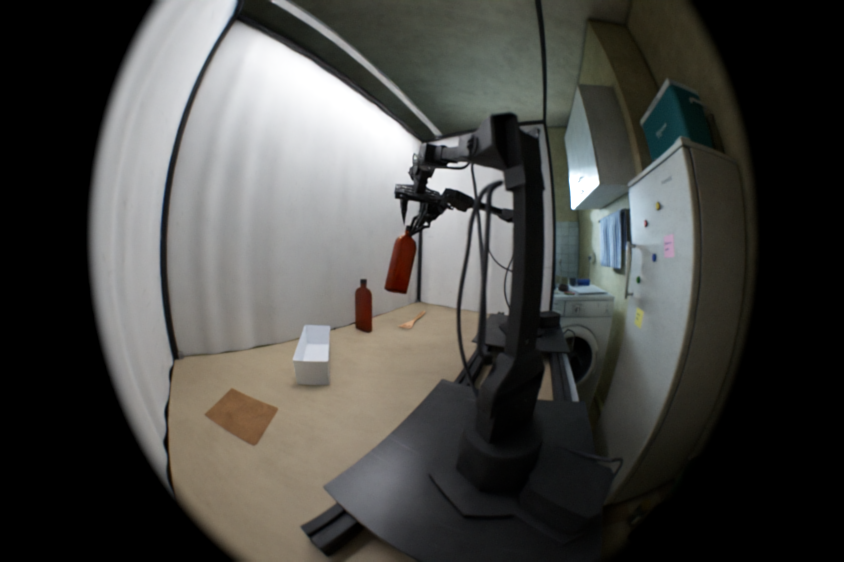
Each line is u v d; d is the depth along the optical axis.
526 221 0.200
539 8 0.362
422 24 1.227
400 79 1.930
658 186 0.390
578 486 0.075
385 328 0.897
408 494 0.149
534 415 0.204
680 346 0.176
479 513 0.108
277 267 0.590
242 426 0.180
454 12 1.085
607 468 0.071
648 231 0.492
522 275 0.199
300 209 0.687
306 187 0.707
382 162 1.111
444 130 2.995
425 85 2.026
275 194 0.580
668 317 0.286
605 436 0.448
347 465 0.210
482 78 1.818
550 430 0.228
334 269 0.840
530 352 0.201
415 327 0.938
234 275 0.439
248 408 0.233
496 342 0.657
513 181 0.211
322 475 0.172
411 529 0.094
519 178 0.205
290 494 0.109
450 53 1.538
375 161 1.056
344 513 0.105
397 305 1.238
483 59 1.552
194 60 0.146
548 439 0.209
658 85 0.434
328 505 0.121
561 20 0.849
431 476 0.177
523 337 0.197
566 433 0.204
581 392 0.879
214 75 0.277
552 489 0.091
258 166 0.517
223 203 0.407
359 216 0.969
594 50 0.819
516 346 0.194
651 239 0.466
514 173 0.210
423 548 0.068
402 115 2.637
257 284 0.521
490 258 1.188
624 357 0.562
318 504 0.115
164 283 0.191
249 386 0.299
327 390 0.407
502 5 0.930
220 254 0.400
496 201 1.191
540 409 0.292
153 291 0.132
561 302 1.055
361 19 1.129
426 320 1.044
